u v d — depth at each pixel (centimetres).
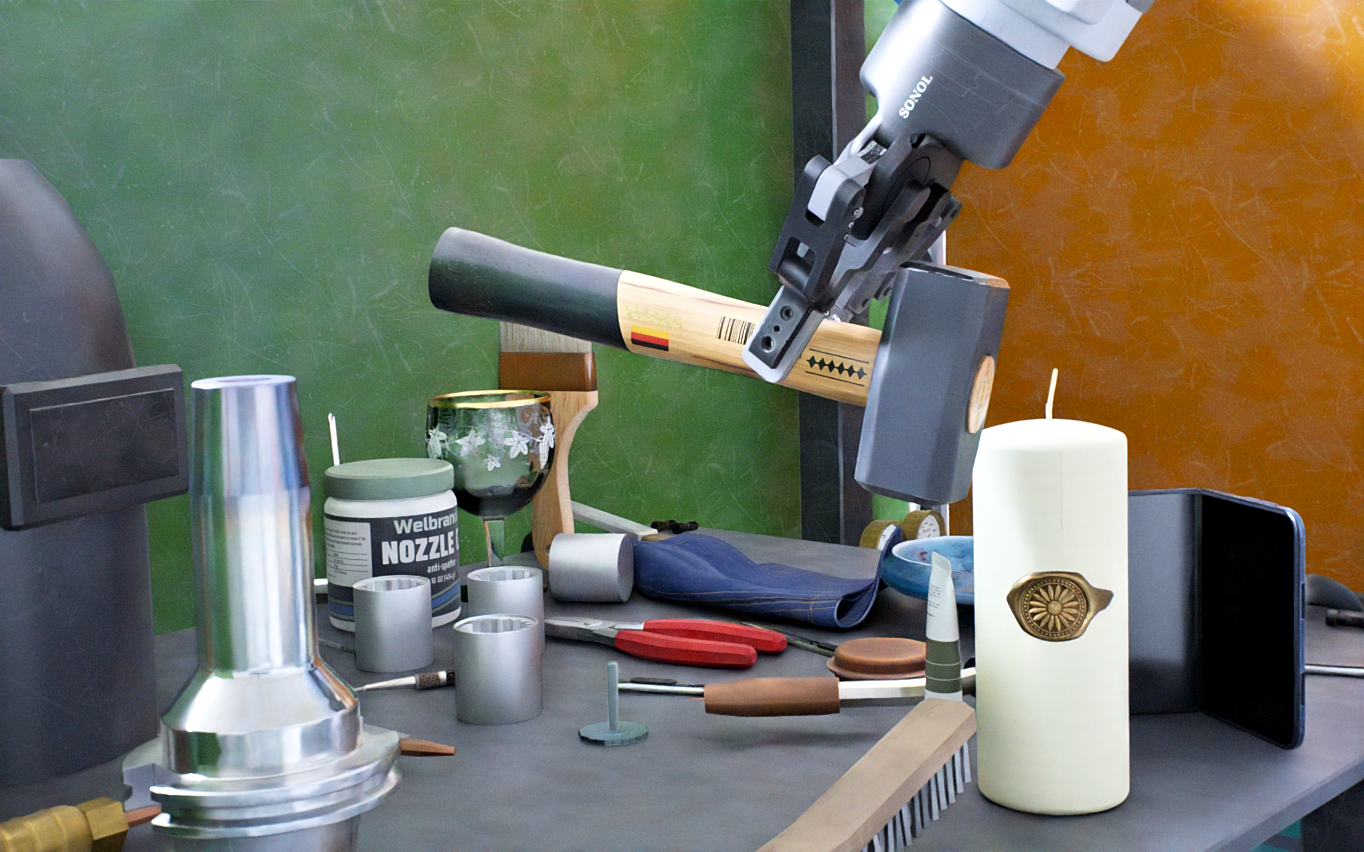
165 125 148.7
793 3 198.9
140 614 100.7
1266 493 201.8
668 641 114.2
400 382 167.9
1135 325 209.9
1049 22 72.7
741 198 202.8
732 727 100.3
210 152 151.9
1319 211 194.8
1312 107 194.3
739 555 140.0
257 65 154.9
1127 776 86.4
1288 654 93.0
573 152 183.0
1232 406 203.3
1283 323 198.6
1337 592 123.8
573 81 182.5
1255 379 201.2
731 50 200.2
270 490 58.4
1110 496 83.7
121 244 146.3
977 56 74.3
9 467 90.4
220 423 58.1
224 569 58.4
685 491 198.3
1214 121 201.4
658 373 194.1
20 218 95.6
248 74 154.2
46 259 95.5
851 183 74.1
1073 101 212.3
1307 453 198.3
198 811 57.1
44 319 94.5
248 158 154.6
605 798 89.1
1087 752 84.3
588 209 185.0
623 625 120.0
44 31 140.7
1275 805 85.7
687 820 85.6
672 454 196.4
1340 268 194.0
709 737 98.5
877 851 76.2
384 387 166.6
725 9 199.2
